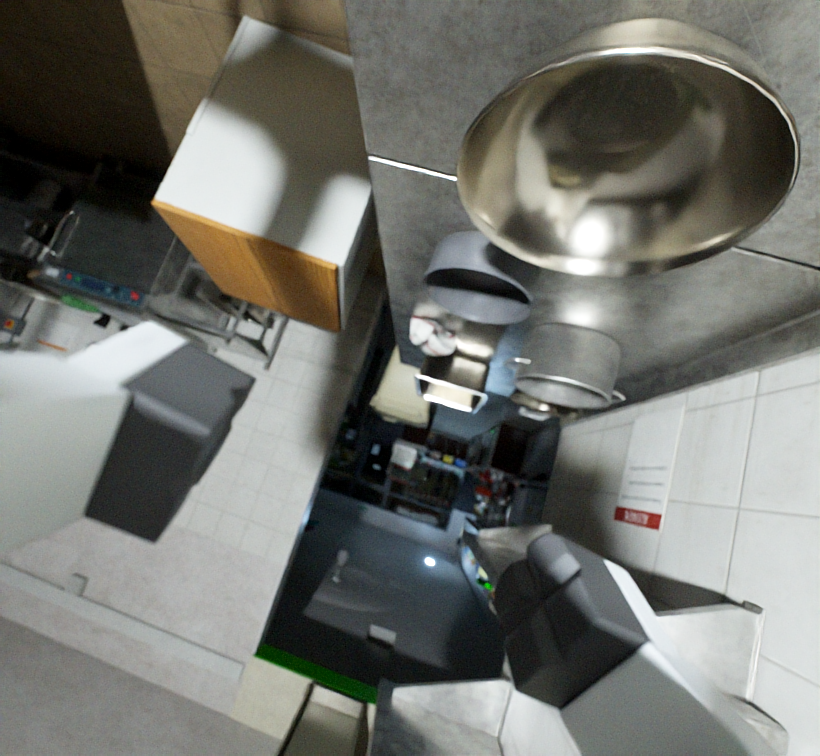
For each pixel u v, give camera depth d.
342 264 1.337
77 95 2.201
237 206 1.326
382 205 0.705
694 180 0.428
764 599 0.578
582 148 0.465
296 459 2.908
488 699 1.385
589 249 0.517
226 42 1.577
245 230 1.317
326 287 1.511
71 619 2.760
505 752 1.270
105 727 2.193
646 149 0.440
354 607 5.306
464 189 0.451
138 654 2.691
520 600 0.065
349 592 5.795
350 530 10.219
